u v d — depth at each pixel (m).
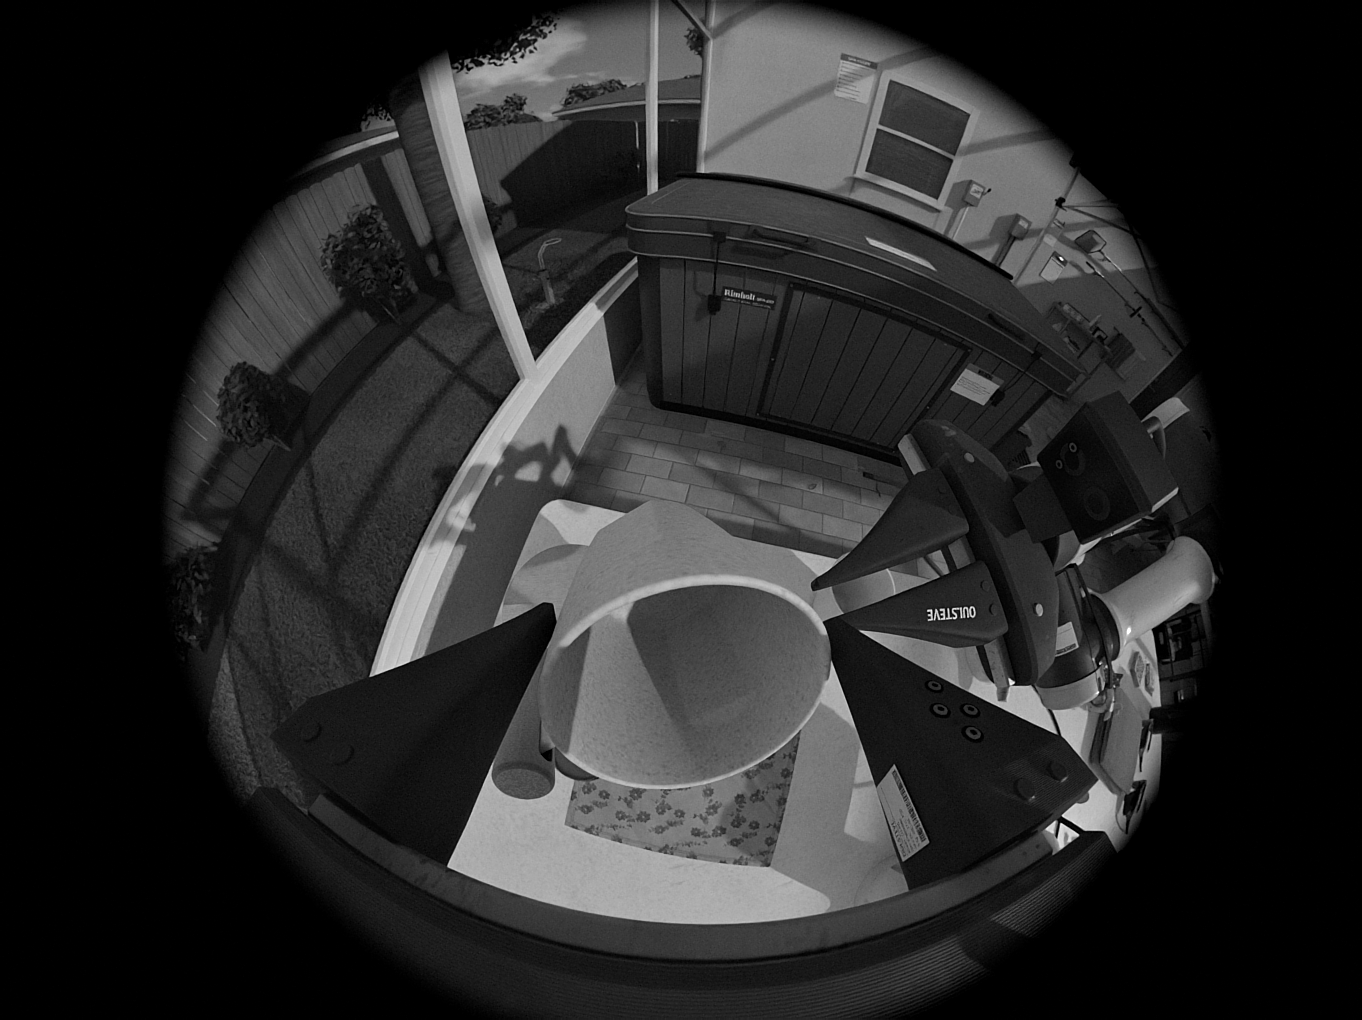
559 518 0.472
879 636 0.410
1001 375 0.859
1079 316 1.539
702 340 1.171
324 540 1.153
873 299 0.814
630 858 0.273
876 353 1.013
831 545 1.289
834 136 1.395
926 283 0.700
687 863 0.273
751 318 1.039
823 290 0.867
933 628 0.102
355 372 1.853
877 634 0.411
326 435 1.521
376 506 1.251
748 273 0.885
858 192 1.782
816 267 0.786
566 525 0.467
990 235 1.567
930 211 1.667
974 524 0.114
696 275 0.928
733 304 1.003
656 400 1.542
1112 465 0.050
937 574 1.245
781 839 0.289
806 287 0.875
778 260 0.800
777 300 0.950
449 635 0.764
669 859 0.275
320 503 1.242
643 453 1.454
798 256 0.772
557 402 1.135
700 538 0.094
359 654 0.939
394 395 1.664
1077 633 0.135
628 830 0.290
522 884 0.237
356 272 1.466
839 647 0.086
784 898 0.247
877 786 0.052
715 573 0.070
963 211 1.516
